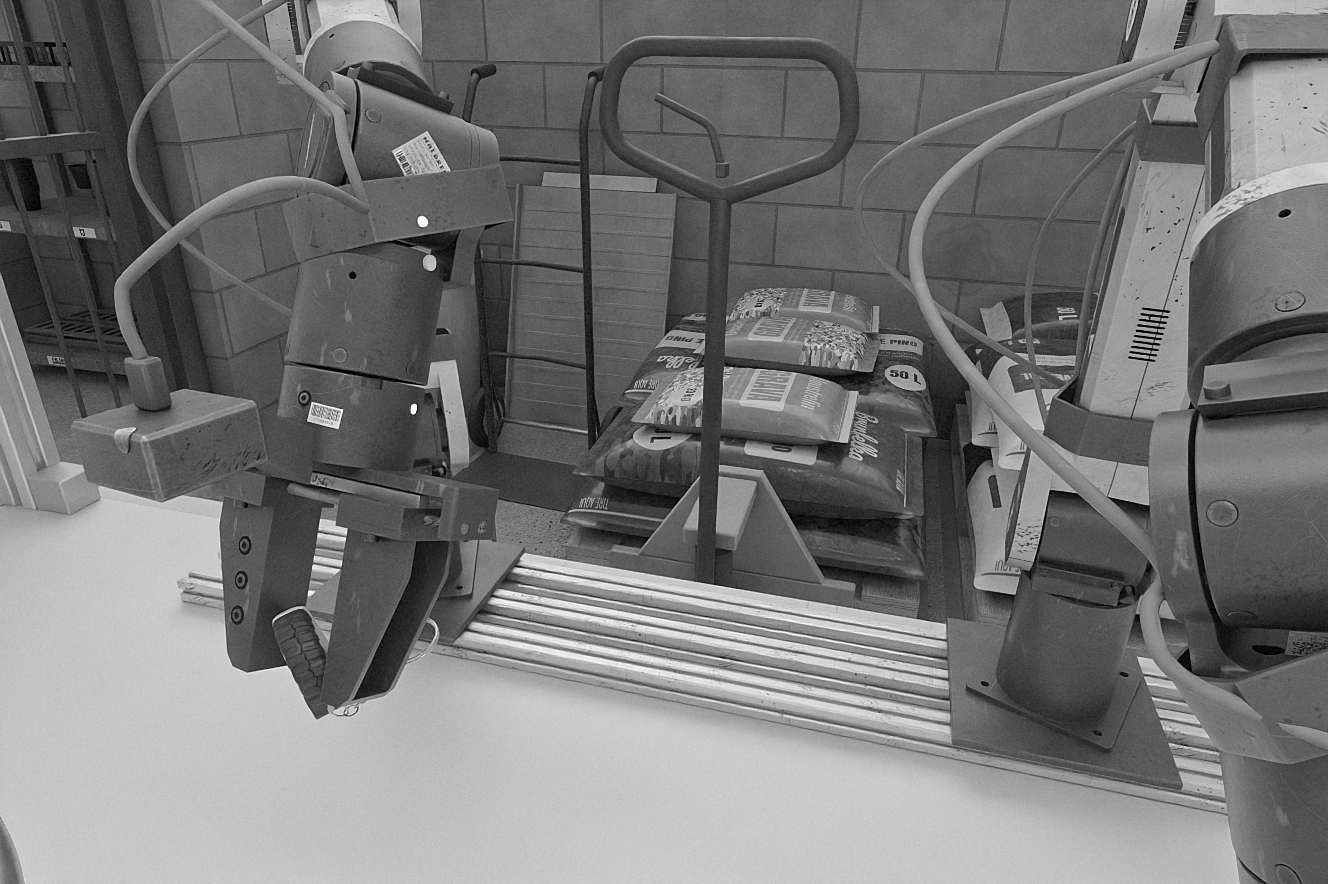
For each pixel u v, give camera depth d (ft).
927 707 1.911
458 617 2.046
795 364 7.234
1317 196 0.740
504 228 9.839
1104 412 1.509
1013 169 8.177
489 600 2.144
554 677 1.984
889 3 7.889
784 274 9.185
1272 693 0.630
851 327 8.075
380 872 1.509
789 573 5.734
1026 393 5.779
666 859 1.542
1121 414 1.499
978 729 1.731
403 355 1.122
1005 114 8.005
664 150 8.988
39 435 2.632
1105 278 1.491
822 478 5.756
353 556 1.097
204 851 1.543
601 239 9.261
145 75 7.141
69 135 6.672
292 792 1.668
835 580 5.748
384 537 1.076
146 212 7.391
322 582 2.273
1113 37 7.536
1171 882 1.514
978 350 7.457
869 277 8.956
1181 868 1.540
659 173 4.029
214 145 7.669
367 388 1.096
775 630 2.114
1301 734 0.621
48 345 10.740
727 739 1.813
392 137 1.087
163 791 1.665
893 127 8.308
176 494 0.897
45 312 12.130
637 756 1.766
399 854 1.543
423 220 1.107
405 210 1.092
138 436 0.866
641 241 9.152
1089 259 8.320
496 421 9.069
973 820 1.630
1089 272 1.558
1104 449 1.531
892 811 1.647
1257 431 0.656
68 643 2.070
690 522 5.005
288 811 1.626
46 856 1.529
